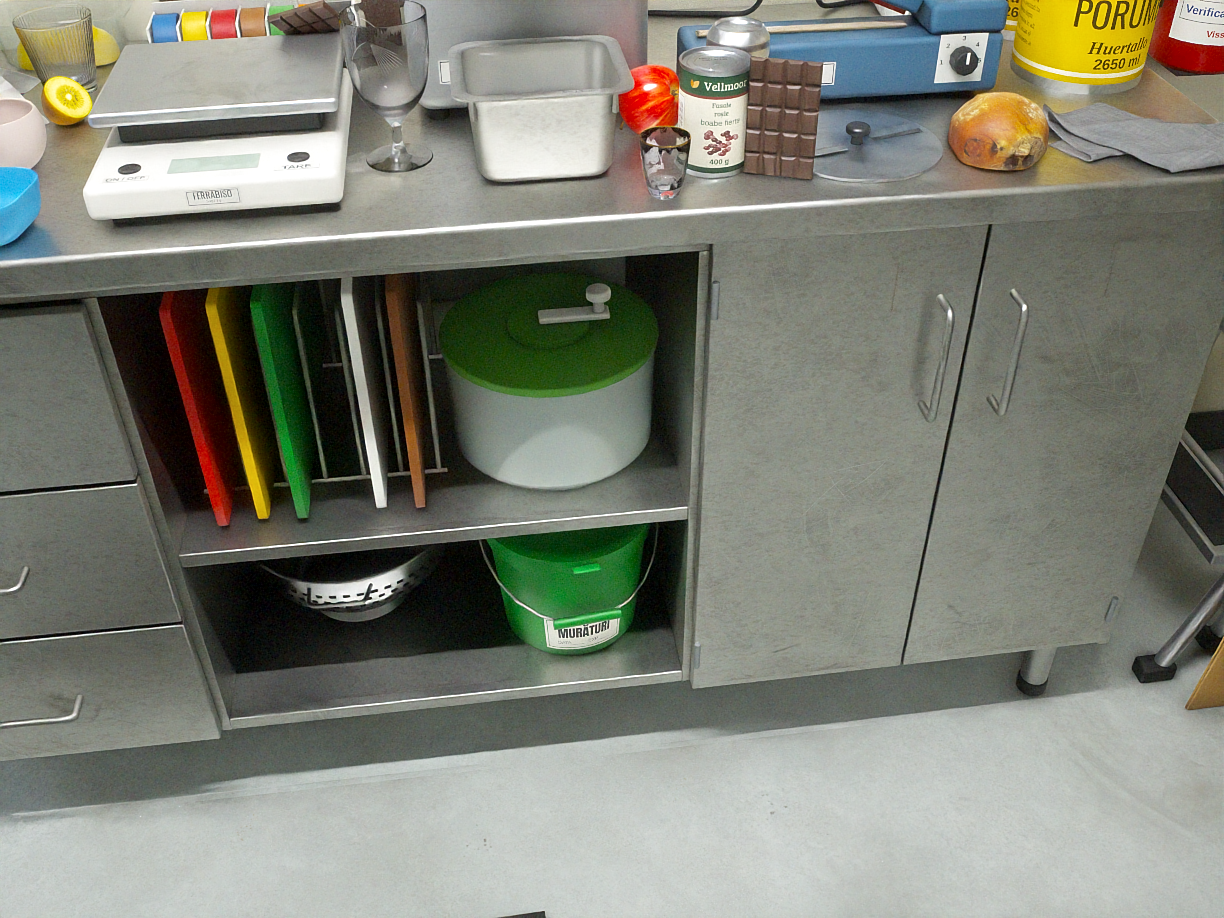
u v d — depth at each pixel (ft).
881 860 5.264
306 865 5.266
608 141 3.928
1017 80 4.686
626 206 3.858
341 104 4.169
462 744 5.780
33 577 4.484
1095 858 5.256
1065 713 5.893
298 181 3.746
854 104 4.501
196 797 5.547
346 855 5.305
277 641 5.555
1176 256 4.290
